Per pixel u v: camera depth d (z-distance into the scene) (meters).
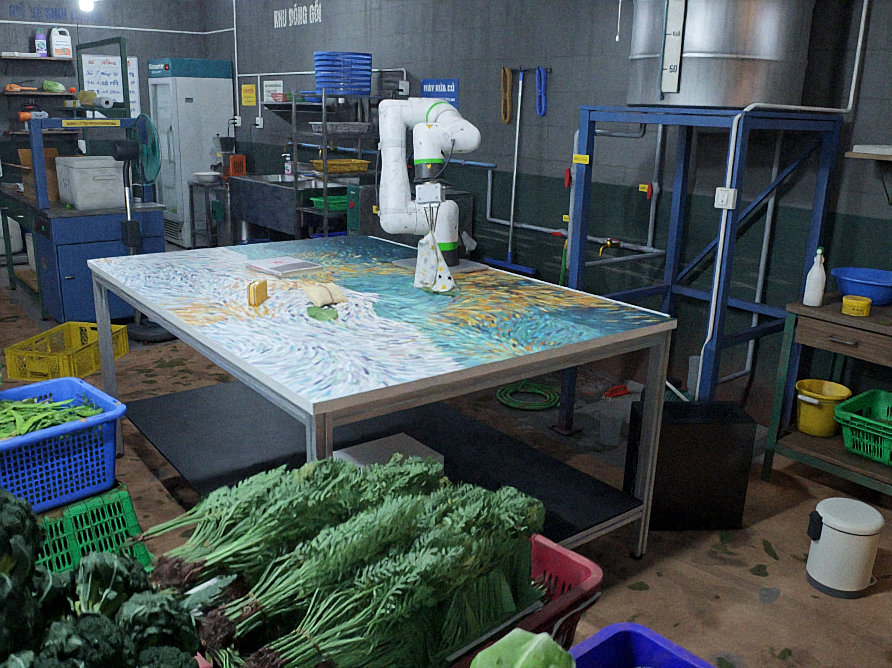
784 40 2.938
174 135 7.653
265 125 7.520
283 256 3.293
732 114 2.827
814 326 3.026
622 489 3.056
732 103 2.975
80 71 6.143
